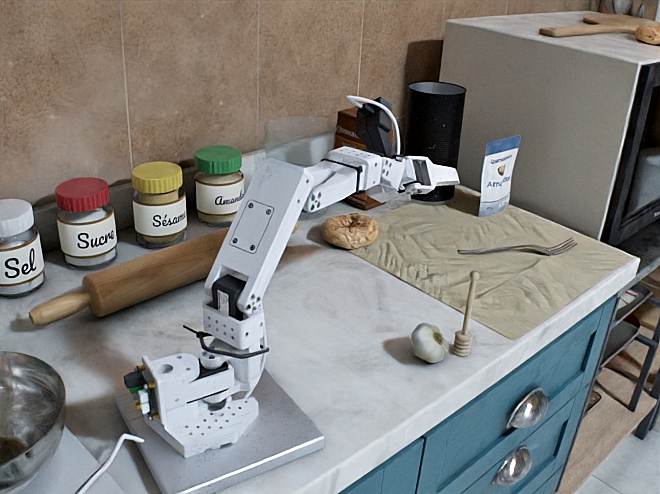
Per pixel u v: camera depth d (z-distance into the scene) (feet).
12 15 2.652
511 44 3.849
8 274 2.680
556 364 3.339
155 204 3.083
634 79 3.347
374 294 2.934
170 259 2.790
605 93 3.495
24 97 2.829
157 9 3.108
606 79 3.466
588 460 5.262
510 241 3.454
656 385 5.938
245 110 3.715
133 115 3.245
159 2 3.101
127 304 2.682
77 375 2.333
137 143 3.322
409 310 2.830
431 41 4.586
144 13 3.071
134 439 1.971
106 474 1.855
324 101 4.106
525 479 3.766
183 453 1.942
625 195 3.679
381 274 3.096
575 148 3.735
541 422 3.462
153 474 1.915
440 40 4.649
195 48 3.339
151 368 1.902
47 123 2.951
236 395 2.211
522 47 3.799
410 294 2.948
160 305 2.773
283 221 1.961
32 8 2.699
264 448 1.998
